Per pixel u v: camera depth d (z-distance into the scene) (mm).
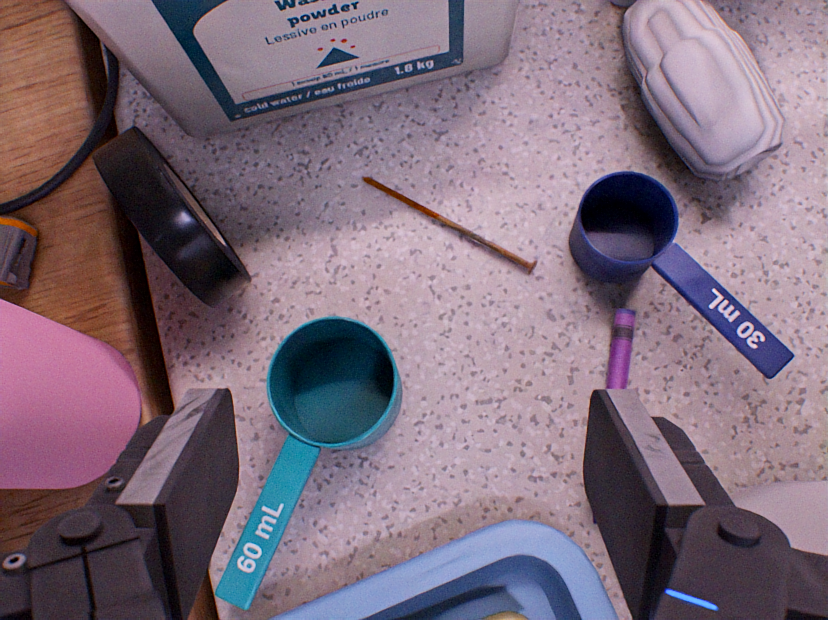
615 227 311
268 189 328
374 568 285
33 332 235
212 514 117
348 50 293
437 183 324
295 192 327
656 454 106
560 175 321
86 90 350
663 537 97
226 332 313
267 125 336
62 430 247
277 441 300
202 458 112
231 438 130
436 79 334
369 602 261
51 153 340
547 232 315
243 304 315
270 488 259
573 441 293
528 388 299
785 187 313
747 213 311
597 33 337
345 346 306
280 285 316
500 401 298
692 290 274
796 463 285
